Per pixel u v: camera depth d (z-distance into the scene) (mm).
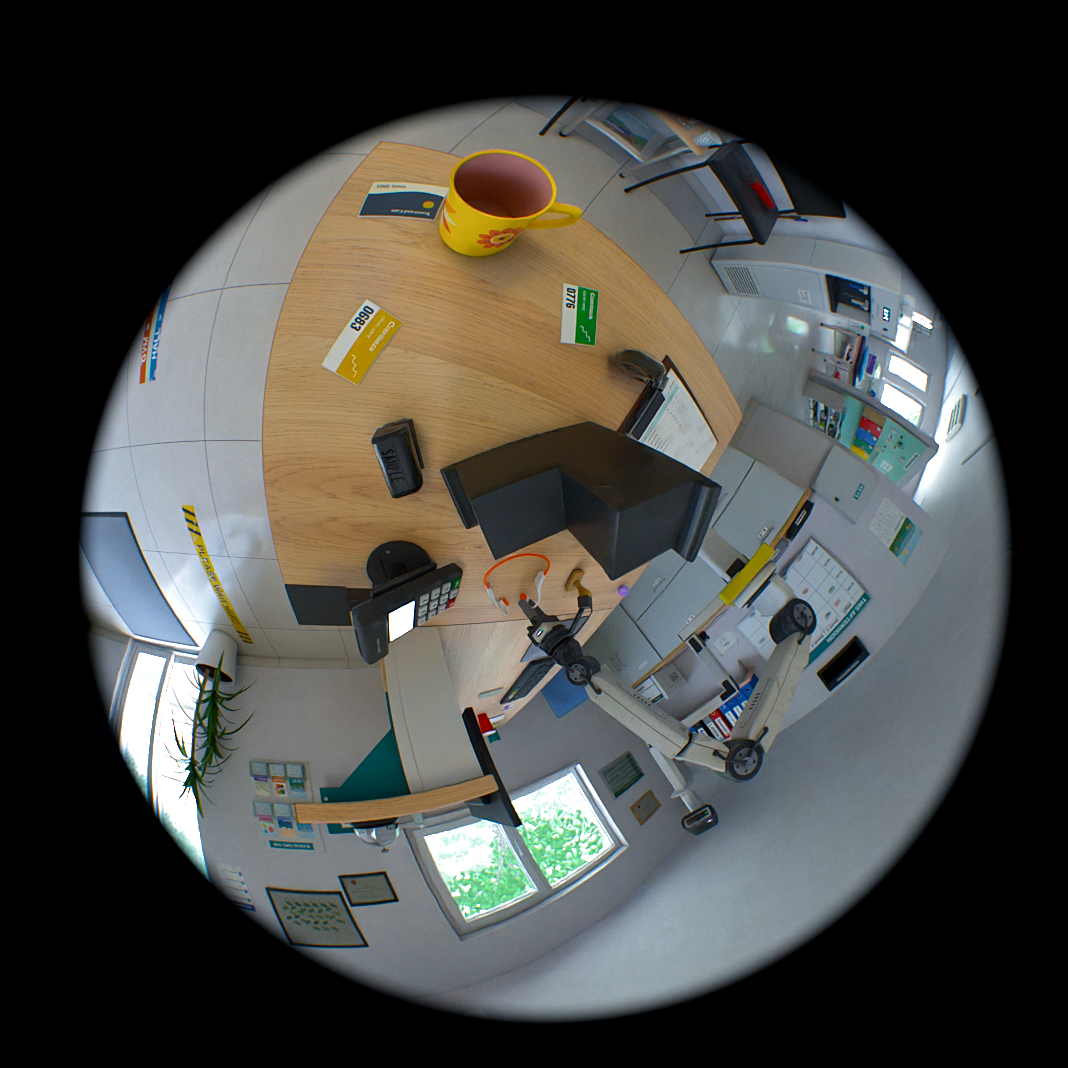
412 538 343
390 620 267
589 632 904
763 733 238
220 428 322
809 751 895
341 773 818
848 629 879
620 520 188
